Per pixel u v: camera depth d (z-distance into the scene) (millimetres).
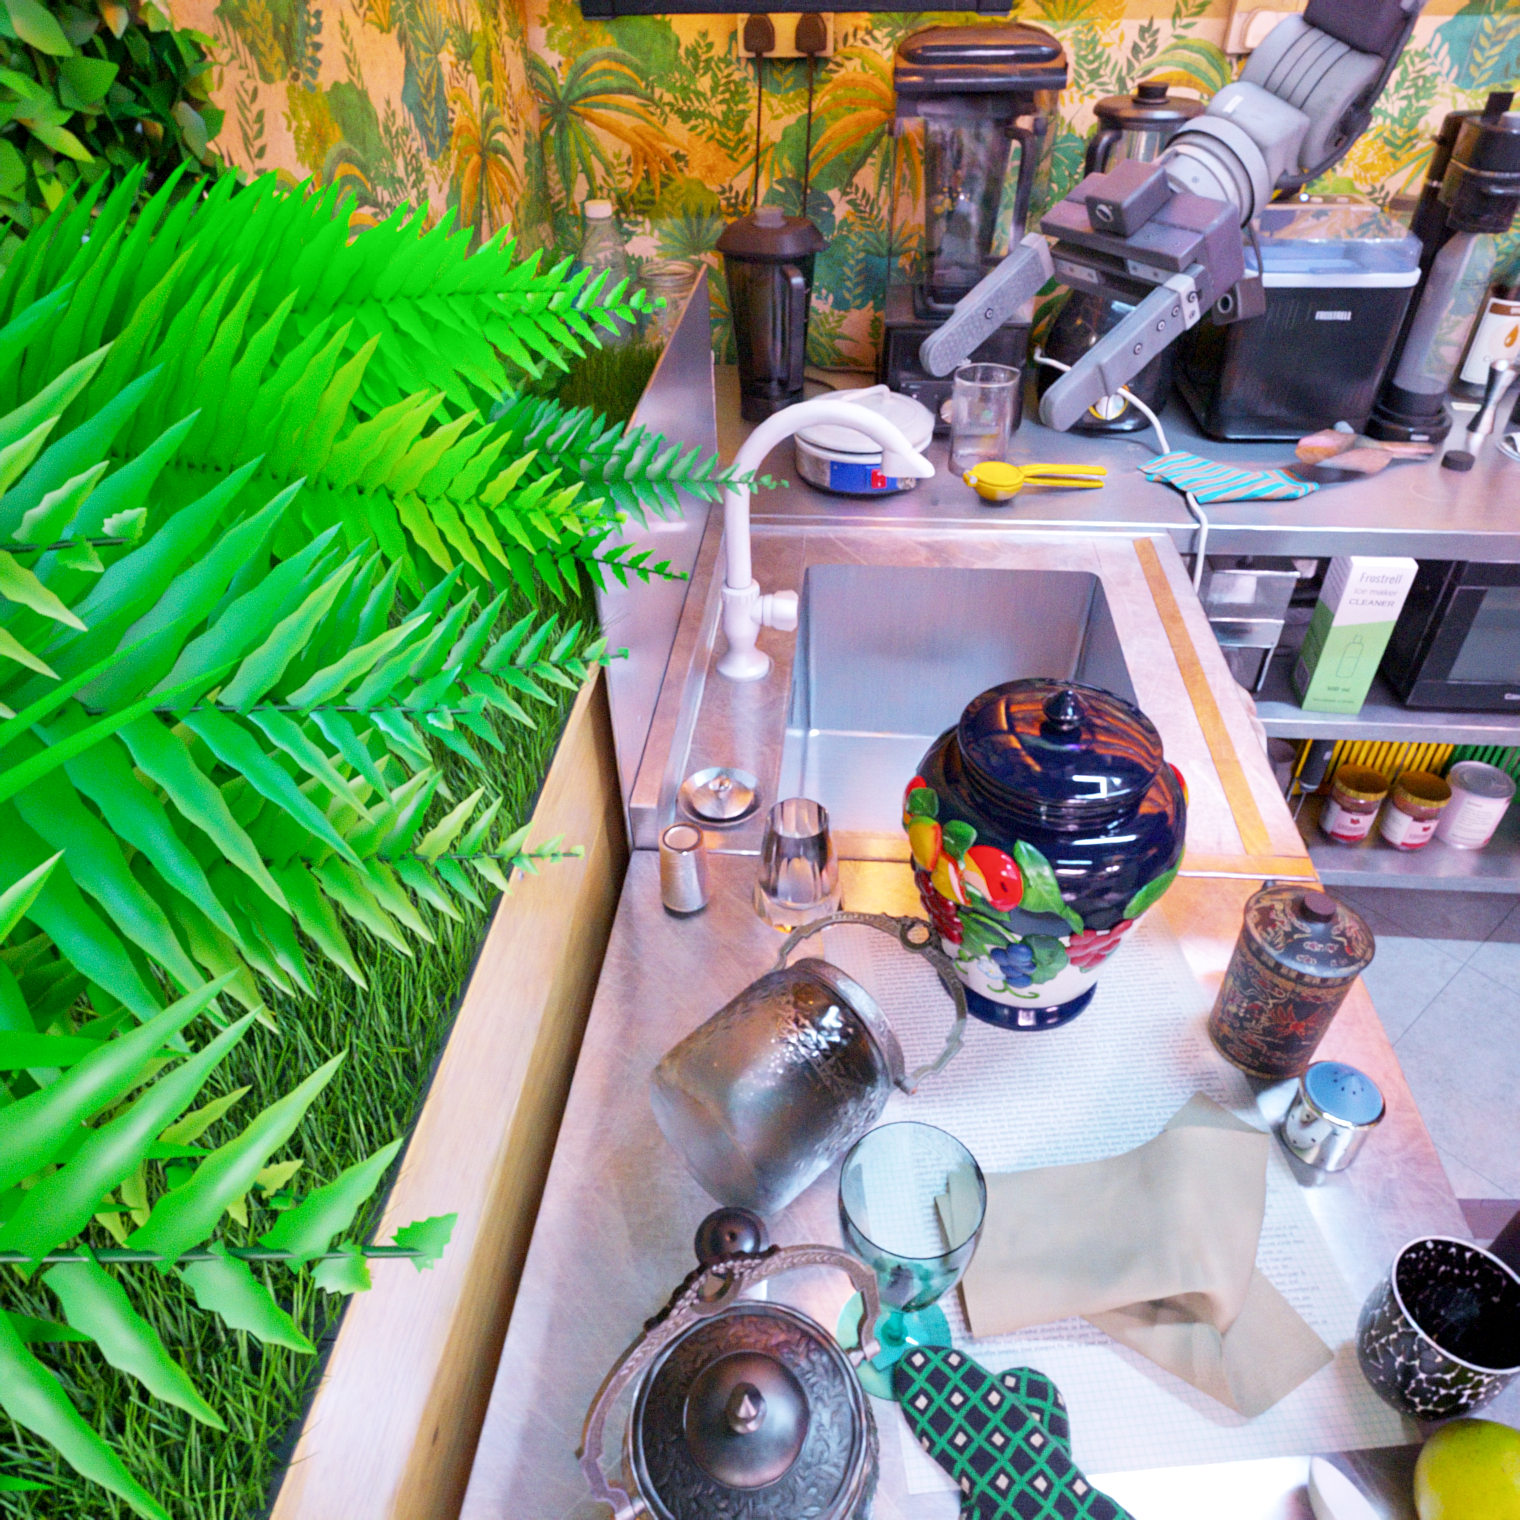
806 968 754
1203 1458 616
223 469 438
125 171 737
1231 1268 662
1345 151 650
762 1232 654
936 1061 741
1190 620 1301
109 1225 236
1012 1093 801
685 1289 470
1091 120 1735
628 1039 845
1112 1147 766
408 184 1301
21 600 168
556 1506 604
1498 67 1648
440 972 602
